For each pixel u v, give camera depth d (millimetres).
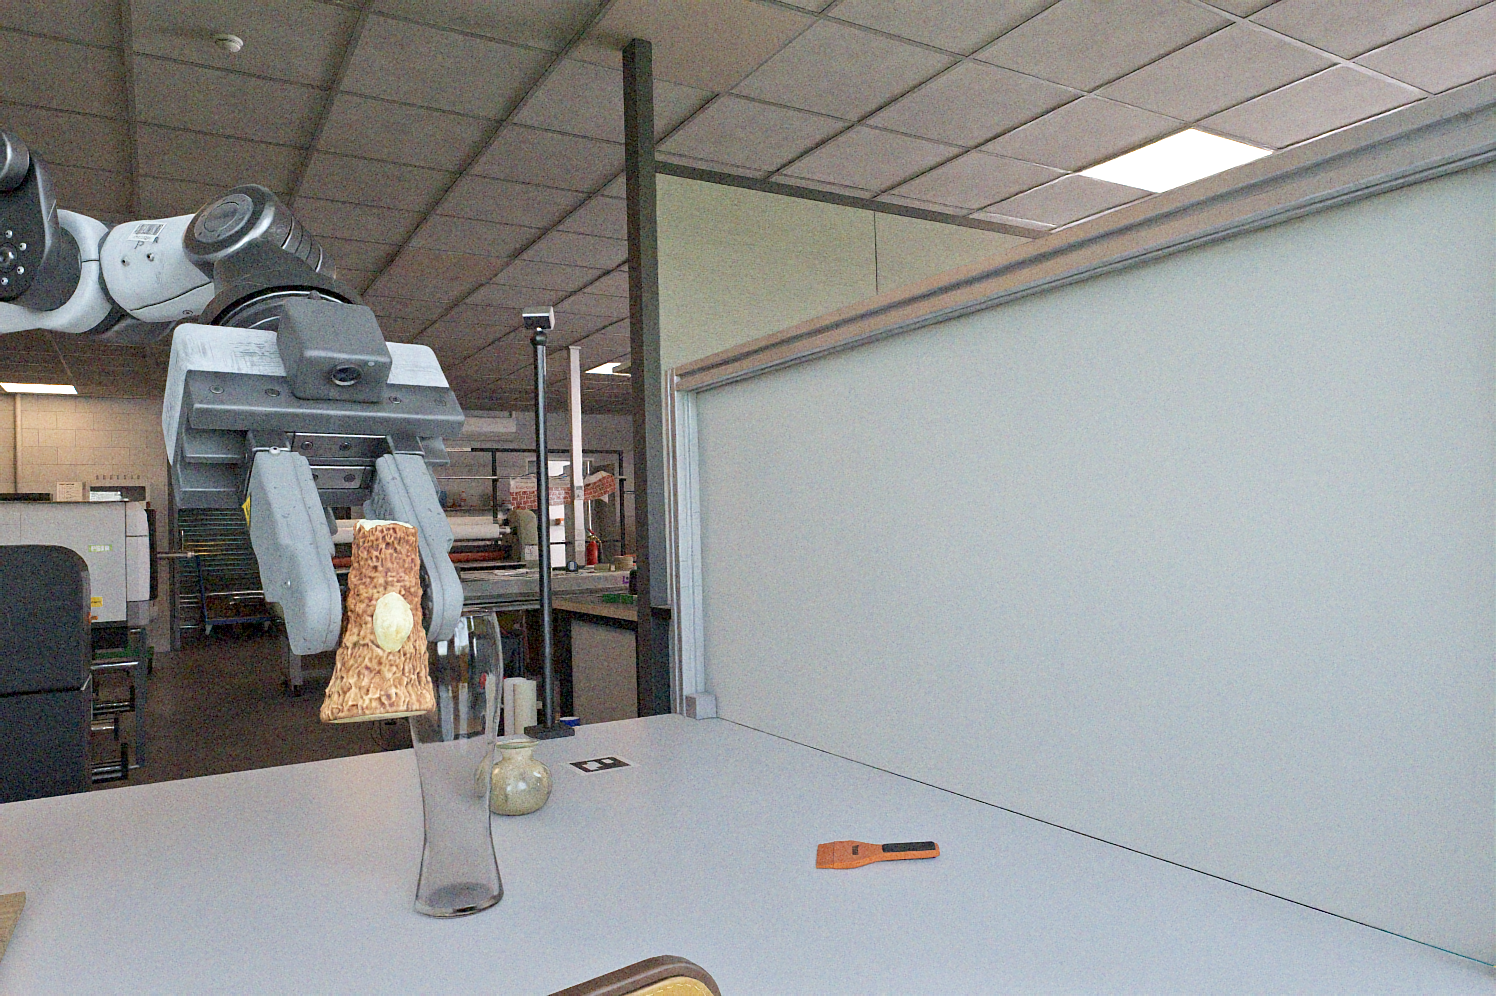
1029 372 995
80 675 2315
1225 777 814
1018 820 993
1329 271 735
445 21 2979
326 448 369
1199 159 4315
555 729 1463
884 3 2952
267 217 427
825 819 1017
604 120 3734
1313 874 752
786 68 3353
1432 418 677
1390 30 3215
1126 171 4438
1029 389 995
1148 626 877
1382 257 703
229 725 6151
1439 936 678
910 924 745
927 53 3277
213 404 335
